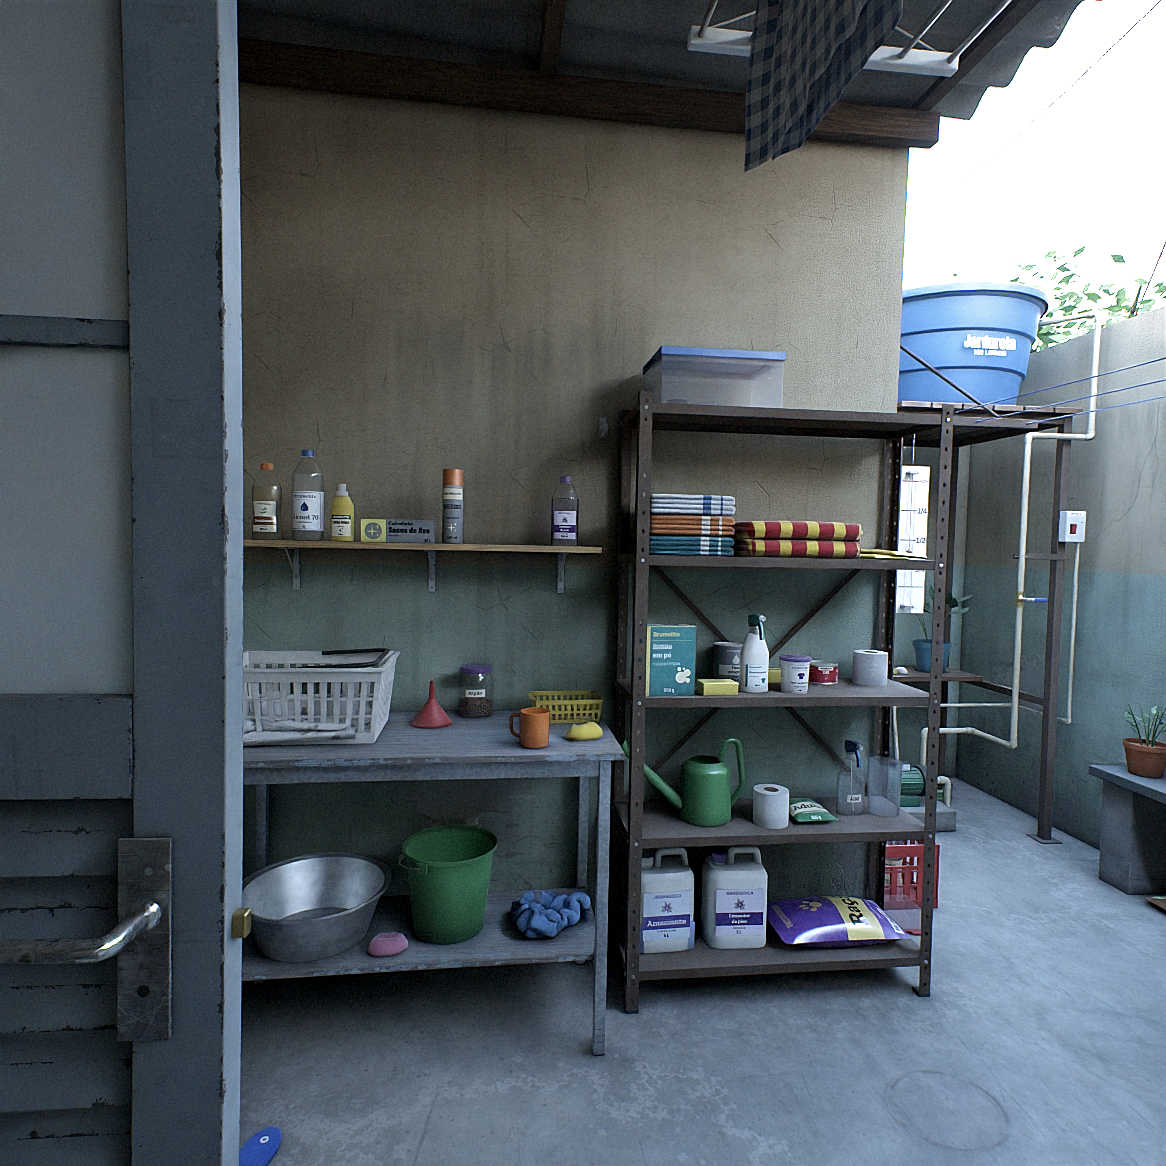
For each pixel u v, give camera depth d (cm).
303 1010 208.6
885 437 241.9
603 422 231.6
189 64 55.5
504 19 215.4
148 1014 58.4
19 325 56.2
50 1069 59.9
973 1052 197.7
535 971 228.8
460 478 209.9
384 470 224.0
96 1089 59.8
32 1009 59.3
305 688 224.2
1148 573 310.6
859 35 103.0
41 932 59.0
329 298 219.4
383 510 224.5
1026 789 378.0
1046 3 198.5
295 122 215.8
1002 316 325.3
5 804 59.5
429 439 225.2
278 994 215.6
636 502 204.0
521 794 234.5
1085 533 343.0
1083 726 342.8
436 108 220.7
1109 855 299.5
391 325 222.1
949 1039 202.5
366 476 223.4
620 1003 214.0
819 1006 215.0
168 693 57.6
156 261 56.0
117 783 57.7
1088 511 341.5
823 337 239.9
